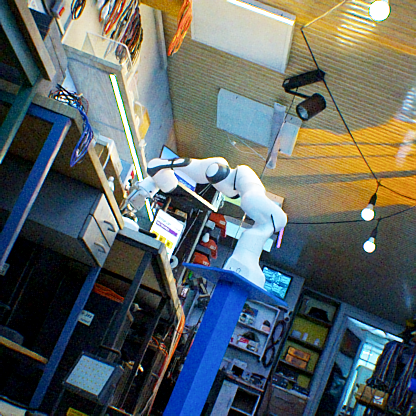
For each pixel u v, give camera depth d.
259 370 9.794
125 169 4.231
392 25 4.145
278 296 9.852
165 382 5.786
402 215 6.640
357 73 4.751
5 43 1.873
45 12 3.324
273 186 7.280
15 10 1.793
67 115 2.186
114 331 3.298
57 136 2.175
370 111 5.139
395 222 6.860
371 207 5.531
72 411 3.034
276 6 4.423
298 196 7.256
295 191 7.160
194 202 5.073
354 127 5.458
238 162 7.055
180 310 5.032
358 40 4.412
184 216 6.644
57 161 2.692
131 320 3.856
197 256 7.182
